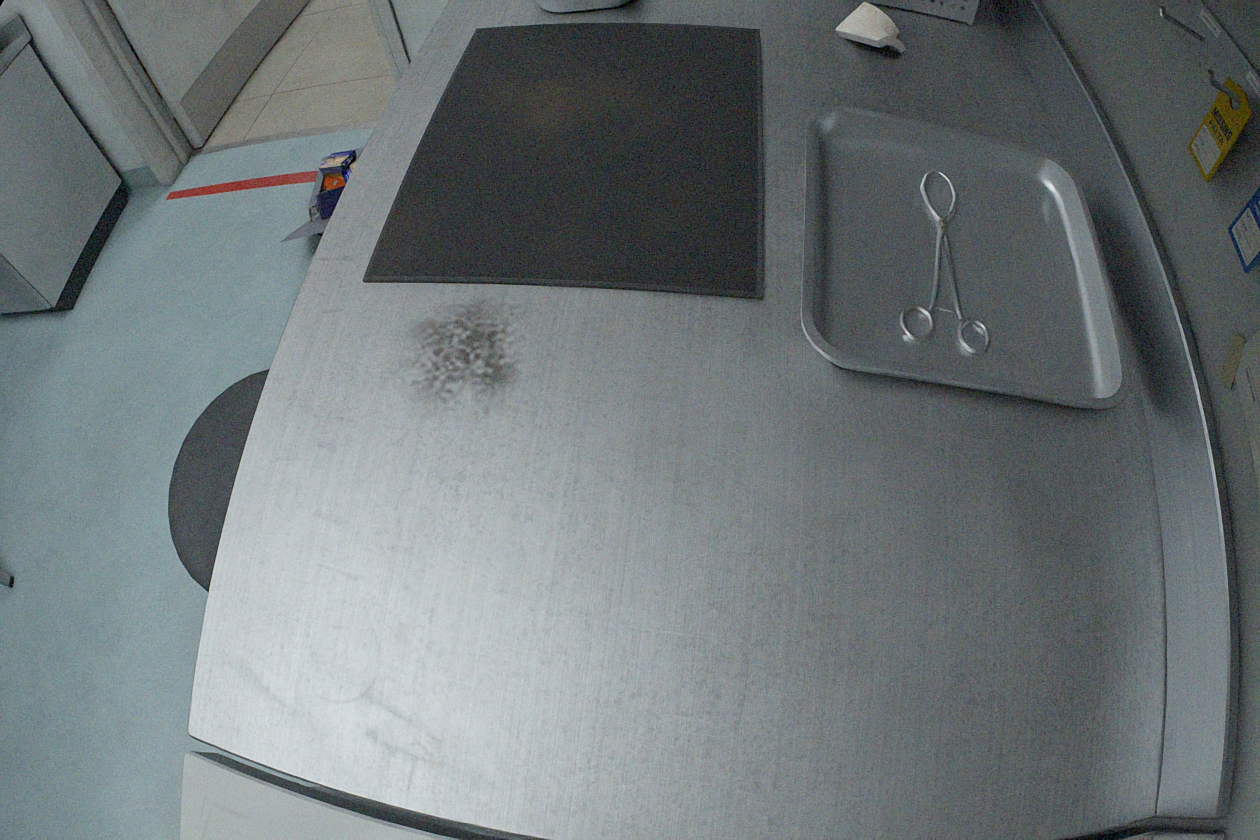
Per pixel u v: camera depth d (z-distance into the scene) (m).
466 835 0.367
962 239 0.496
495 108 0.582
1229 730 0.263
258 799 0.355
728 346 0.470
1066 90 0.522
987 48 0.618
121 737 1.198
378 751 0.371
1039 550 0.398
